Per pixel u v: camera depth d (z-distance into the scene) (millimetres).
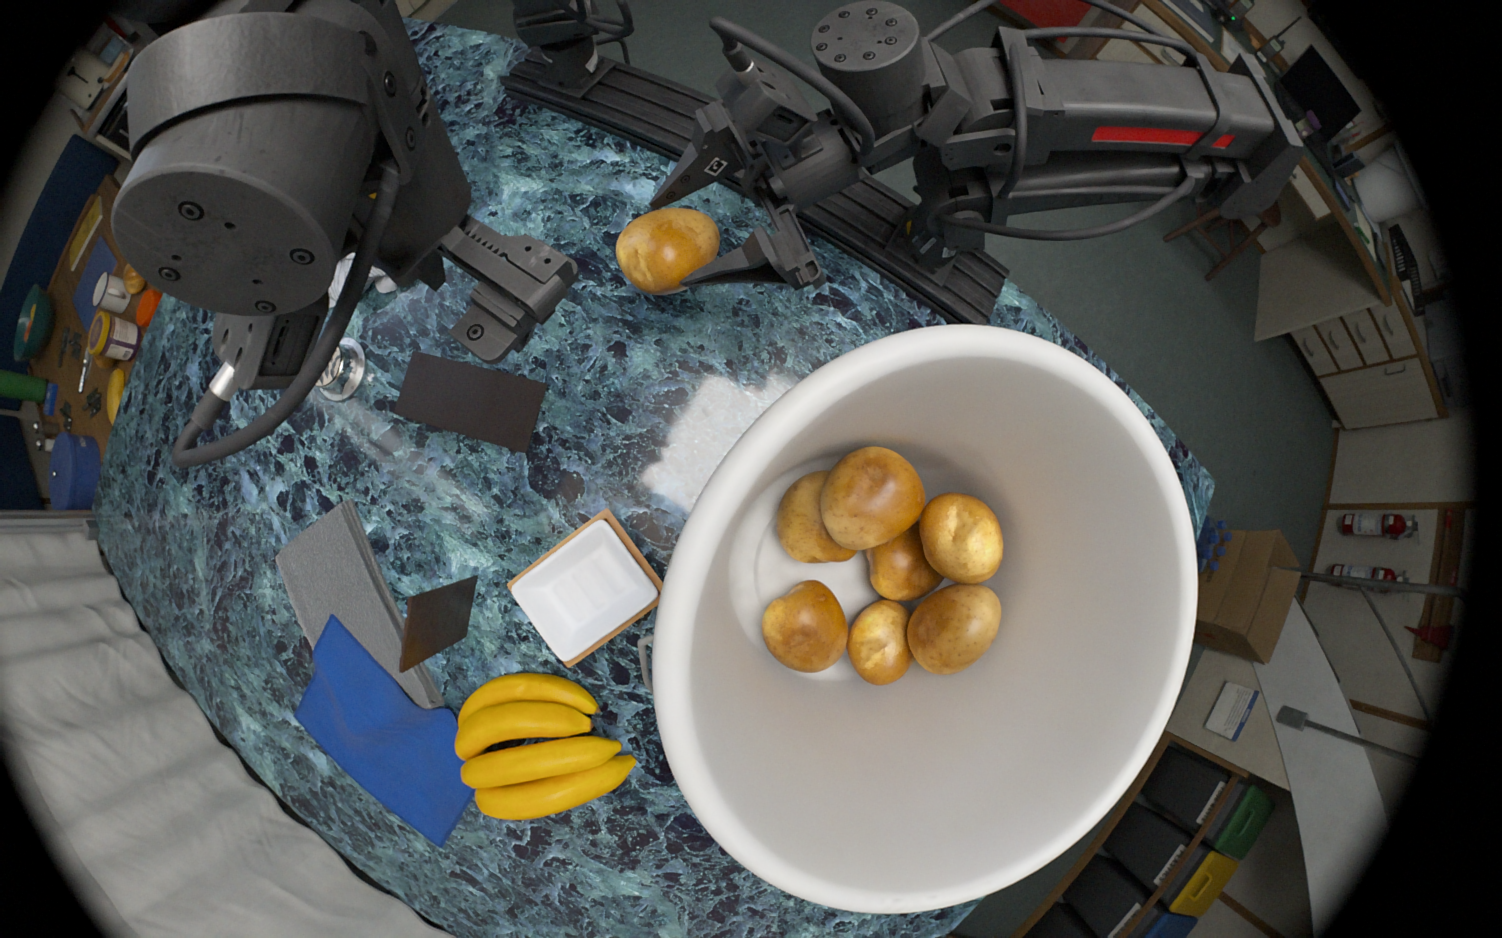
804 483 411
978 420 271
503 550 456
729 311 469
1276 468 1315
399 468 460
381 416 463
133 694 357
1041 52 1408
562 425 463
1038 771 224
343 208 87
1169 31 688
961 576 331
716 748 201
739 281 338
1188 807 978
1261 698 915
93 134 463
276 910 292
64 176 552
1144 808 1159
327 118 73
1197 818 915
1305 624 860
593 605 431
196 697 440
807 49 1386
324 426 462
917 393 240
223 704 441
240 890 274
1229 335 1343
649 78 454
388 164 113
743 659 369
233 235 68
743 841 175
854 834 220
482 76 487
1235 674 1074
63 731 208
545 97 457
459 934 427
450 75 488
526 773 358
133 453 459
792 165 273
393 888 430
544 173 478
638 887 436
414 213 149
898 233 437
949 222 319
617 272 471
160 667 434
